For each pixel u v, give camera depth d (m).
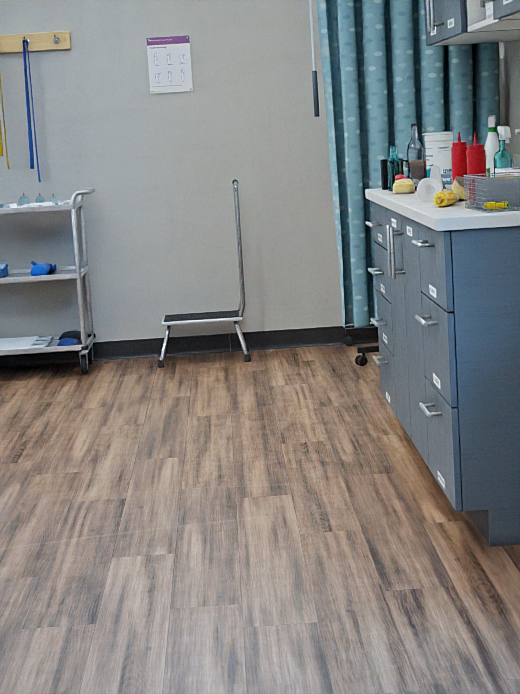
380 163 5.458
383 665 3.157
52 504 4.725
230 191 7.580
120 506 4.646
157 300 7.652
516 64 5.535
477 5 4.713
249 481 4.869
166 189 7.566
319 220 7.619
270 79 7.500
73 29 7.427
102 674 3.206
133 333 7.674
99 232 7.587
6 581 3.927
